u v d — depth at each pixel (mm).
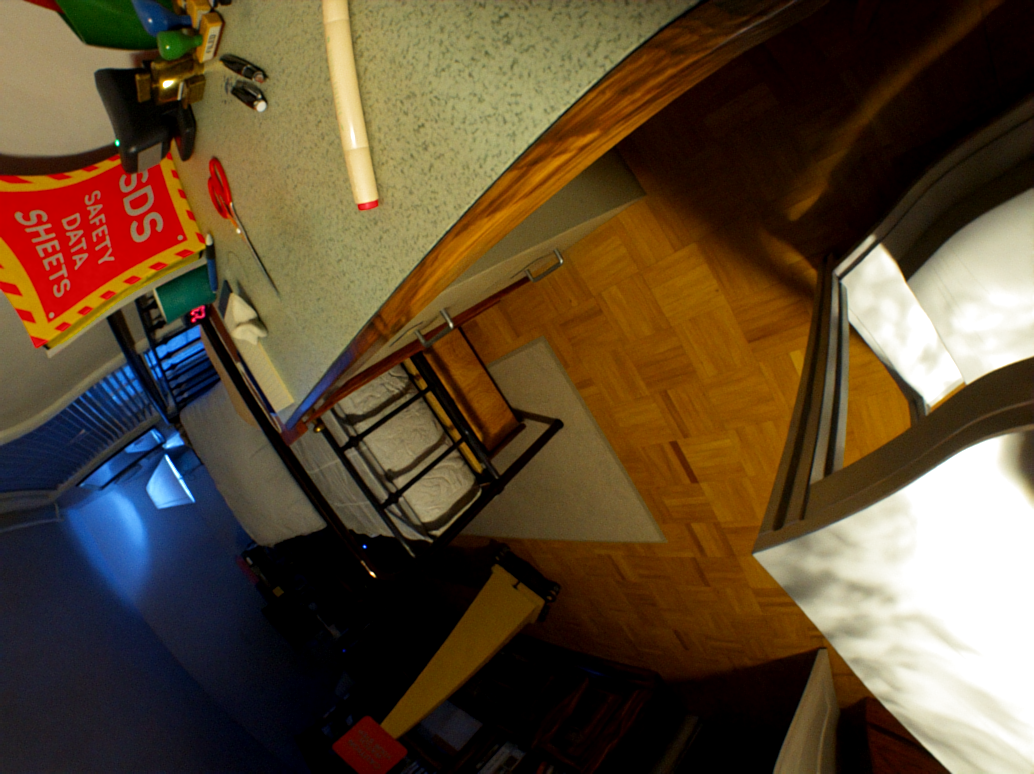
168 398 2162
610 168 805
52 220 370
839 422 328
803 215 682
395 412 1075
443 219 216
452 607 3462
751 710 1519
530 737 1836
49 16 325
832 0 425
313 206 293
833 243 666
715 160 741
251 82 271
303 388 513
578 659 2226
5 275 334
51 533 1582
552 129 155
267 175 319
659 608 1568
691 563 1327
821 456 287
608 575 1677
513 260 601
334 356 396
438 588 3410
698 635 1494
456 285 497
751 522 1092
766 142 660
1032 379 126
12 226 345
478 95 166
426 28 161
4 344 623
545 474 1596
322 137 247
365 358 398
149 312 1145
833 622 233
